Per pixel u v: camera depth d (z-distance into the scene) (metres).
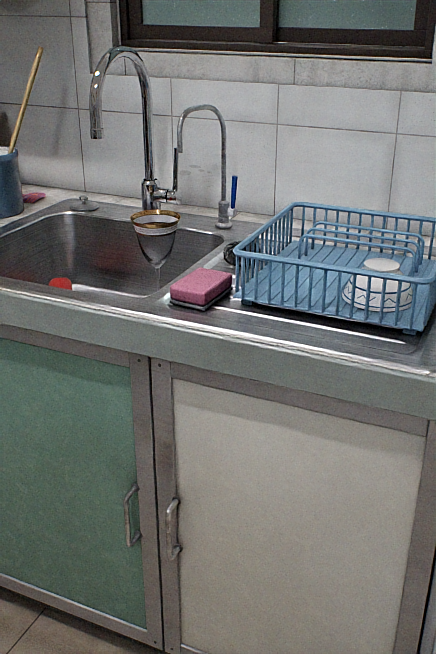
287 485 1.124
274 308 1.128
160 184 1.651
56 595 1.510
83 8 1.553
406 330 1.039
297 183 1.510
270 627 1.274
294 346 1.001
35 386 1.276
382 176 1.429
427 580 1.077
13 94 1.721
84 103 1.649
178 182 1.629
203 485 1.201
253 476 1.146
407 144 1.384
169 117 1.573
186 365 1.104
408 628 1.131
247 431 1.114
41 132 1.732
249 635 1.306
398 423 0.988
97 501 1.333
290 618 1.243
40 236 1.550
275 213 1.559
